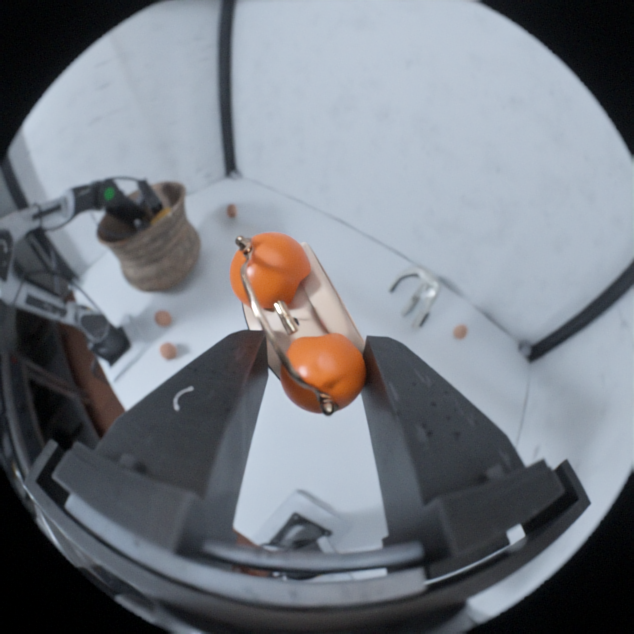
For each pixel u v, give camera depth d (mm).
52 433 642
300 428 426
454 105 309
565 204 271
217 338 505
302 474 376
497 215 432
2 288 91
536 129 215
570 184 230
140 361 443
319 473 380
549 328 485
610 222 180
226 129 694
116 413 1036
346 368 79
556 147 204
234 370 69
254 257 81
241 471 55
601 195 170
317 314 94
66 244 432
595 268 274
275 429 419
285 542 247
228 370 68
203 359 72
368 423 79
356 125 495
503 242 463
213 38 325
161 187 448
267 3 205
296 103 521
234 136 753
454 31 143
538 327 513
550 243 361
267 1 197
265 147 721
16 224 95
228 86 537
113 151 410
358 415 452
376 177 584
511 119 243
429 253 653
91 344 340
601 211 191
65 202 186
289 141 649
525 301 509
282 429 420
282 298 87
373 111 437
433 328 590
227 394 59
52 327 1018
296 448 403
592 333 308
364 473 386
